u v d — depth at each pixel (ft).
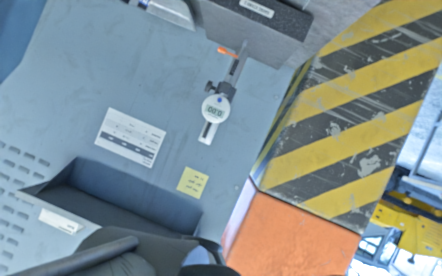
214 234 3.225
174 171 3.191
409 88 3.391
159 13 2.941
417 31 3.361
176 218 3.215
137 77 3.142
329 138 3.413
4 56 2.300
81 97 3.149
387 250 52.655
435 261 42.219
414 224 32.779
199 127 3.170
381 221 30.842
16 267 3.231
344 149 3.420
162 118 3.164
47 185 2.811
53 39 3.118
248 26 1.914
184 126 3.169
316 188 3.439
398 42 3.366
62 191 2.962
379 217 30.821
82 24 3.113
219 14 1.924
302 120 3.402
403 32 3.361
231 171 3.194
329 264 3.482
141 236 0.173
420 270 44.056
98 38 3.121
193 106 3.160
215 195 3.205
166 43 3.127
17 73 3.133
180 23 2.940
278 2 1.794
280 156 3.420
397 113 3.403
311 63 3.407
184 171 3.190
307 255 3.476
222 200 3.208
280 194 3.440
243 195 4.149
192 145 3.179
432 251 32.887
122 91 3.148
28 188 2.713
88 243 0.165
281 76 3.150
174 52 3.132
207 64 3.140
